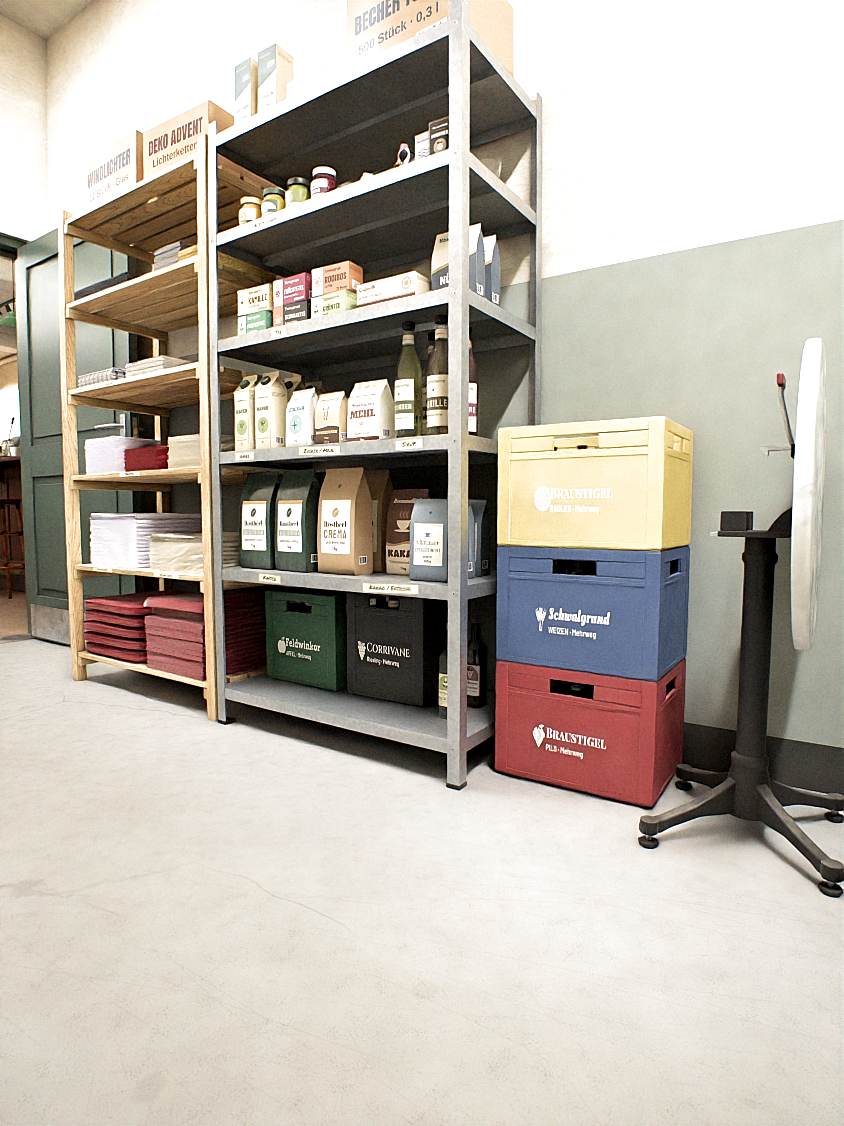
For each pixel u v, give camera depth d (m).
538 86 1.802
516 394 1.905
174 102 2.698
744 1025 0.821
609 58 1.686
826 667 1.505
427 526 1.624
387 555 1.827
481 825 1.383
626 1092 0.725
